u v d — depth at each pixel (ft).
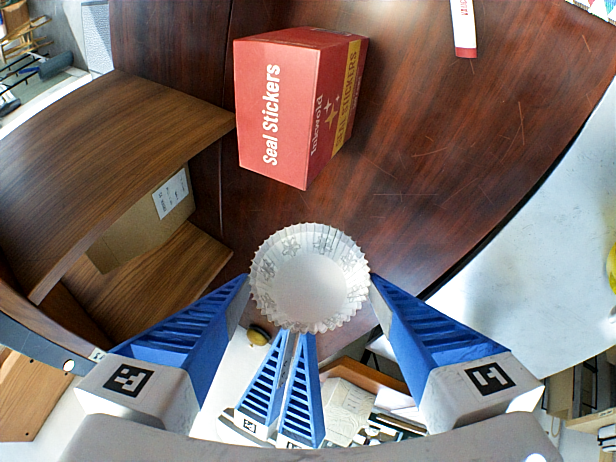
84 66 5.963
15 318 0.363
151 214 1.270
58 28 5.155
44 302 0.544
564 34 0.345
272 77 0.501
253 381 0.609
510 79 0.516
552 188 0.703
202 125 0.932
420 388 0.258
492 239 0.974
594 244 0.696
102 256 1.172
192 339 0.299
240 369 2.800
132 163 0.746
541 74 0.455
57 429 1.545
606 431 1.269
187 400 0.224
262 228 1.474
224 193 1.425
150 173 0.740
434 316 0.359
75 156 0.703
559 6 0.304
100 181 0.674
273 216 1.360
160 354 0.268
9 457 0.917
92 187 0.653
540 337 1.154
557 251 0.823
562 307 0.956
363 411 2.299
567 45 0.358
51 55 6.462
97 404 0.169
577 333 0.982
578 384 2.030
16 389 1.128
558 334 1.067
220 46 0.832
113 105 0.914
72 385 1.980
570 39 0.342
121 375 0.205
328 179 1.049
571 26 0.318
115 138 0.797
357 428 2.221
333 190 1.075
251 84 0.532
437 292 1.329
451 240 0.959
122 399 0.174
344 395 2.337
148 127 0.866
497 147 0.658
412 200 0.933
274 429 0.647
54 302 0.674
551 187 0.703
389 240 1.112
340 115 0.686
